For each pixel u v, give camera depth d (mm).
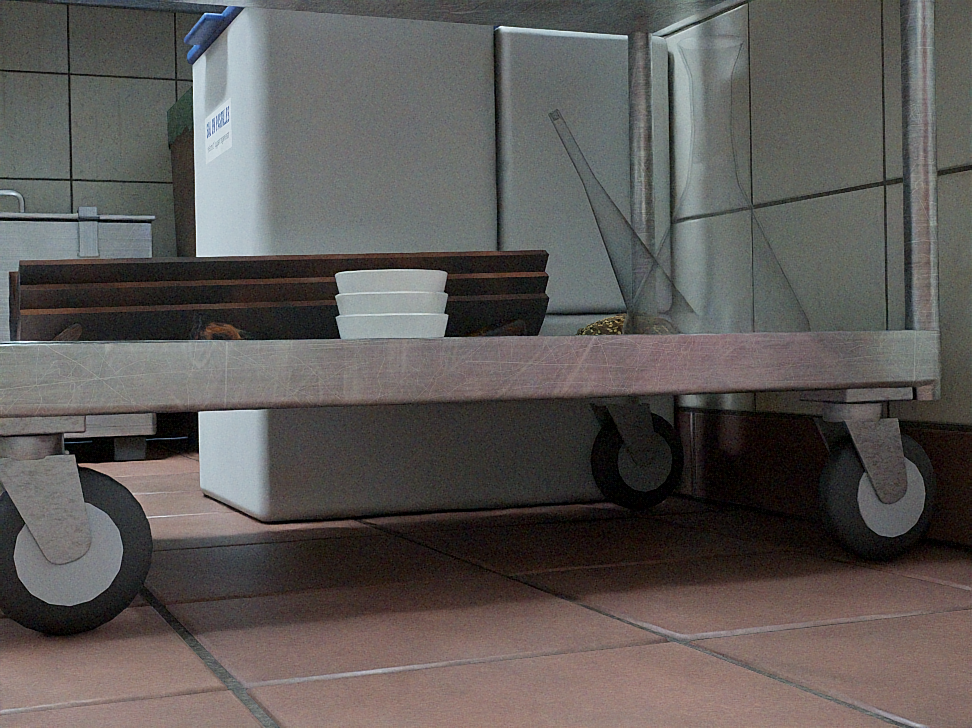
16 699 670
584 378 911
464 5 1290
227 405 824
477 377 882
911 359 1009
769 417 1340
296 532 1269
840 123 1225
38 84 2624
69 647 787
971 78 1072
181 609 899
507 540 1189
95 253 2103
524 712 628
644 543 1156
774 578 973
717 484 1429
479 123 1408
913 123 1019
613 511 1407
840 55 1223
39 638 813
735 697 648
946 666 703
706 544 1144
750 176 1362
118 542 820
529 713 626
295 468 1337
